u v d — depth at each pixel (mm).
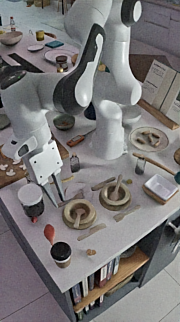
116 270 1242
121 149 1231
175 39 4176
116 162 1224
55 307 1589
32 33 2614
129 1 734
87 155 1260
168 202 1056
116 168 1197
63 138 1352
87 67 611
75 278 838
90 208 1001
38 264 1255
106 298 1506
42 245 928
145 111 1519
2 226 2038
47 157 711
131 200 1052
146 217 1007
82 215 1006
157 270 1649
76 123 1441
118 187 1068
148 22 4469
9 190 1112
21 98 579
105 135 1160
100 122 1128
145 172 1176
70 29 672
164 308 1563
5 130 1411
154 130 1371
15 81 566
